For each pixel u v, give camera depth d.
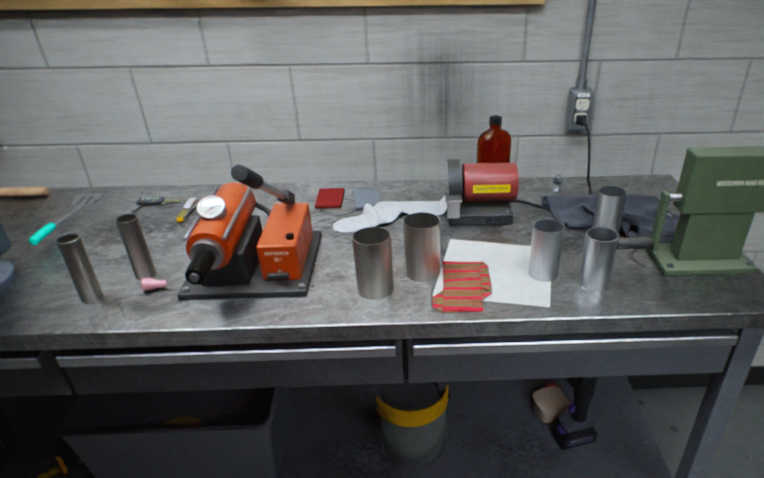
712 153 1.157
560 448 1.781
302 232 1.255
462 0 1.424
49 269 1.292
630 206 1.511
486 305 1.176
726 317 1.157
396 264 1.306
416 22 1.468
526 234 1.418
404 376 1.280
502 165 1.436
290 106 1.572
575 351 1.229
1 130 1.574
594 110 1.617
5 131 1.576
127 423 1.773
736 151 1.165
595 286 1.208
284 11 1.440
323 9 1.441
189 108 1.563
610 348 1.195
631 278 1.256
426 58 1.518
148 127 1.587
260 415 1.891
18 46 1.457
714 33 1.515
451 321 1.133
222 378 1.227
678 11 1.481
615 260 1.317
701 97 1.610
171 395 1.857
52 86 1.515
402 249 1.360
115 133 1.592
